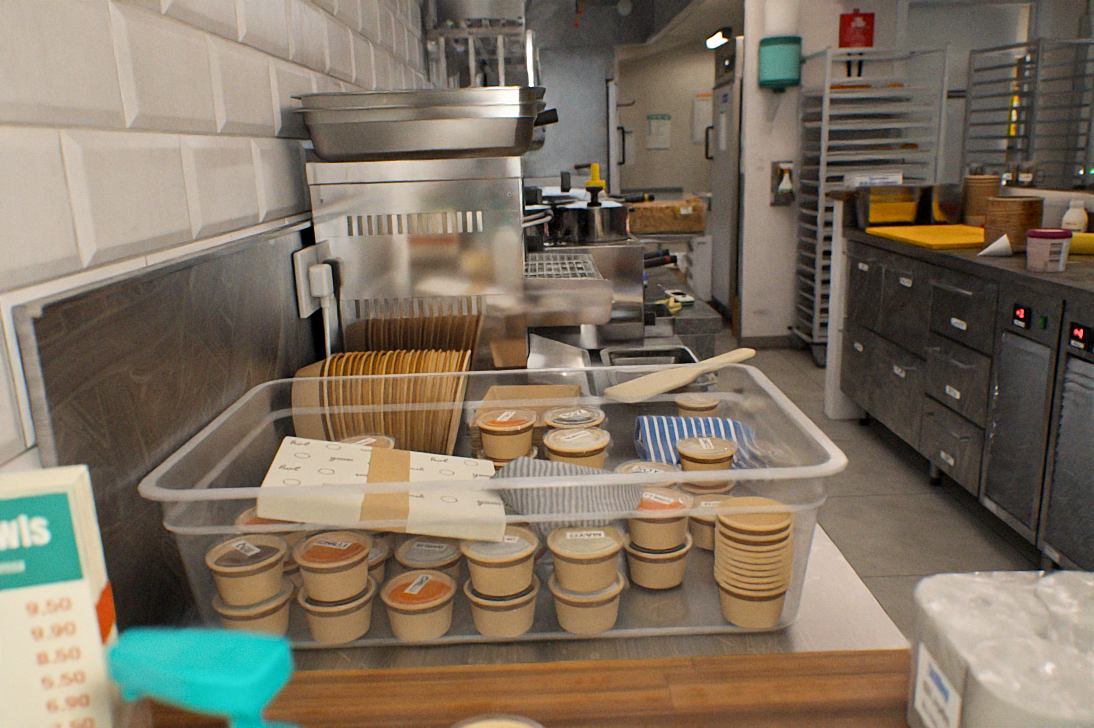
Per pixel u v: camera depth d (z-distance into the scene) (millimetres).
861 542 2770
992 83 4773
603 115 5373
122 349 621
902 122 4621
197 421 749
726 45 5765
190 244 795
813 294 5144
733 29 6648
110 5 659
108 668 226
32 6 548
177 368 713
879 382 3465
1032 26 4971
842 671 542
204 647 225
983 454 2667
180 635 231
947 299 2858
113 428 604
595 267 1430
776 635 672
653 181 7549
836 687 526
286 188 1088
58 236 569
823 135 4590
